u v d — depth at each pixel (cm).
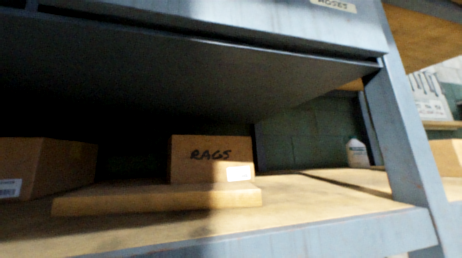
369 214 24.0
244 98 46.9
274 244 18.9
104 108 53.1
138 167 76.8
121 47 23.9
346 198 32.5
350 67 31.2
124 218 24.9
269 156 94.0
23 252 16.4
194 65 29.1
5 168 37.6
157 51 25.0
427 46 67.3
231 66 29.8
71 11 20.1
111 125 78.2
